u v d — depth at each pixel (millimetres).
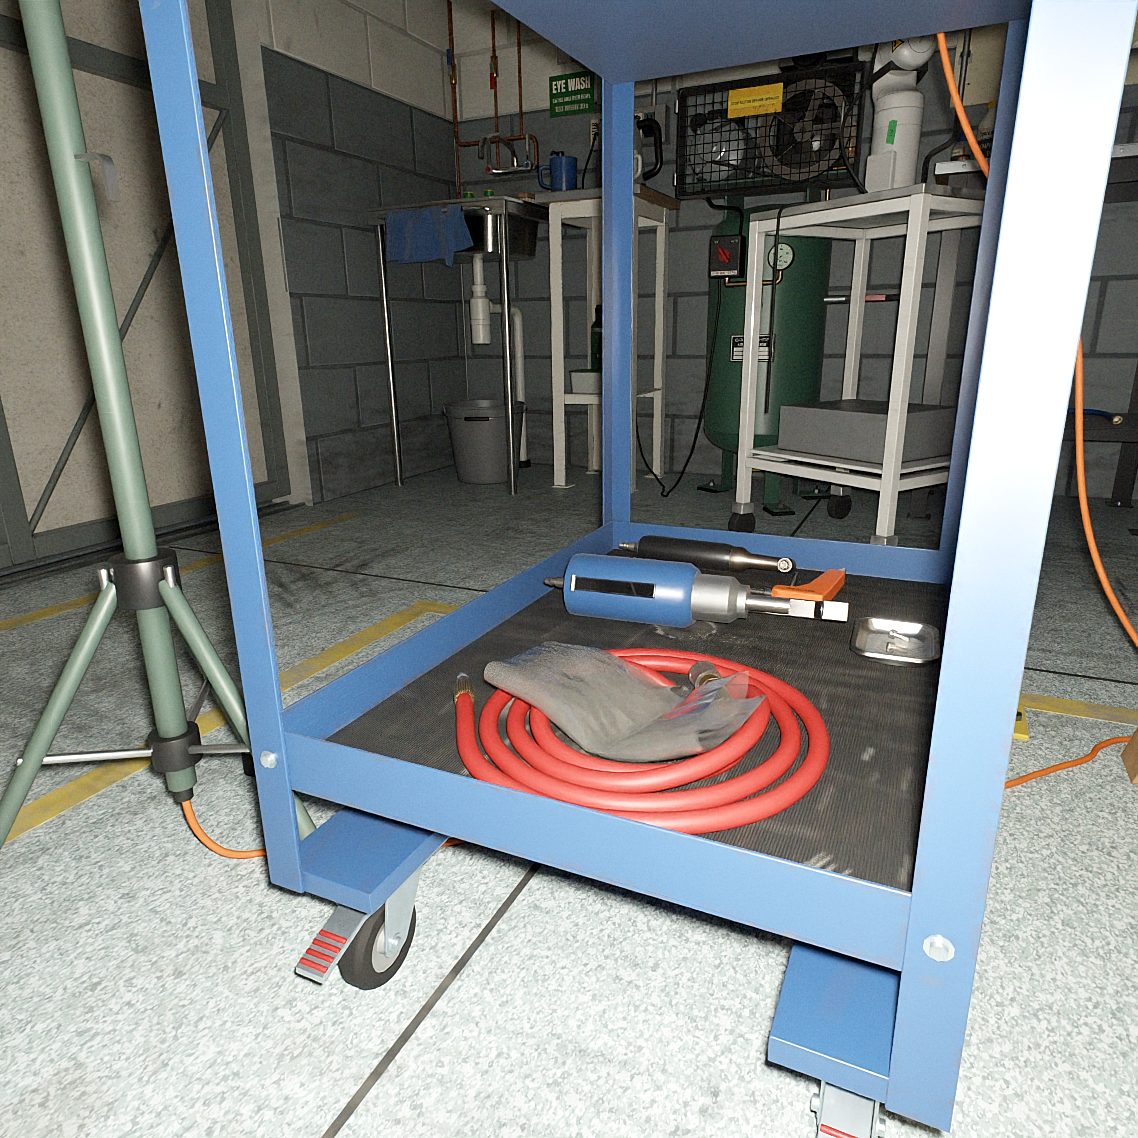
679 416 2744
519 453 2719
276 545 1942
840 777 543
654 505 2309
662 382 2650
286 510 2320
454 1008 608
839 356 2474
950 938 368
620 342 1036
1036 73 271
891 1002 450
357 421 2519
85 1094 547
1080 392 896
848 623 822
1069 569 1651
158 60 426
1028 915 695
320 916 706
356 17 2327
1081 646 1262
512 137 2702
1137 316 2133
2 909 724
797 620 833
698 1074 552
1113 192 2049
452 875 756
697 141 2078
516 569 1715
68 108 566
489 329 2621
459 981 633
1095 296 2160
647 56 857
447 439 2988
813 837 480
